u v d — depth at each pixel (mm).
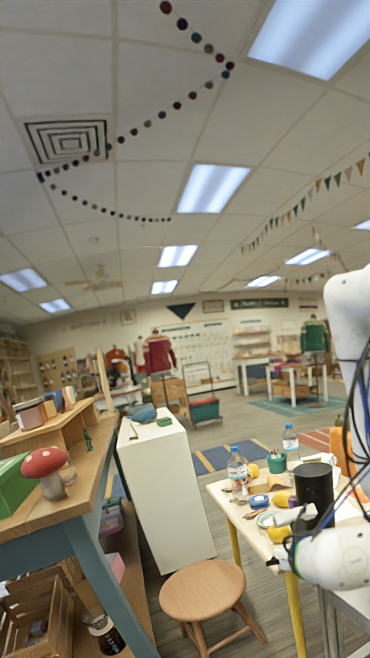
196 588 1059
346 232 3879
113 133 1039
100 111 824
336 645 853
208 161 1684
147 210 2272
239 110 1149
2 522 522
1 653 780
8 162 869
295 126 1401
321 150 1749
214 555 1630
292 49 715
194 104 1007
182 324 7433
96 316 6086
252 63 777
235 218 2996
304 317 9271
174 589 1050
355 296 460
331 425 4120
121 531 1671
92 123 886
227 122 1249
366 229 3750
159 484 1327
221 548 1788
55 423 741
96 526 781
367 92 1071
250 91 991
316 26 589
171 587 1058
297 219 3268
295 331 9331
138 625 839
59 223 1876
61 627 907
